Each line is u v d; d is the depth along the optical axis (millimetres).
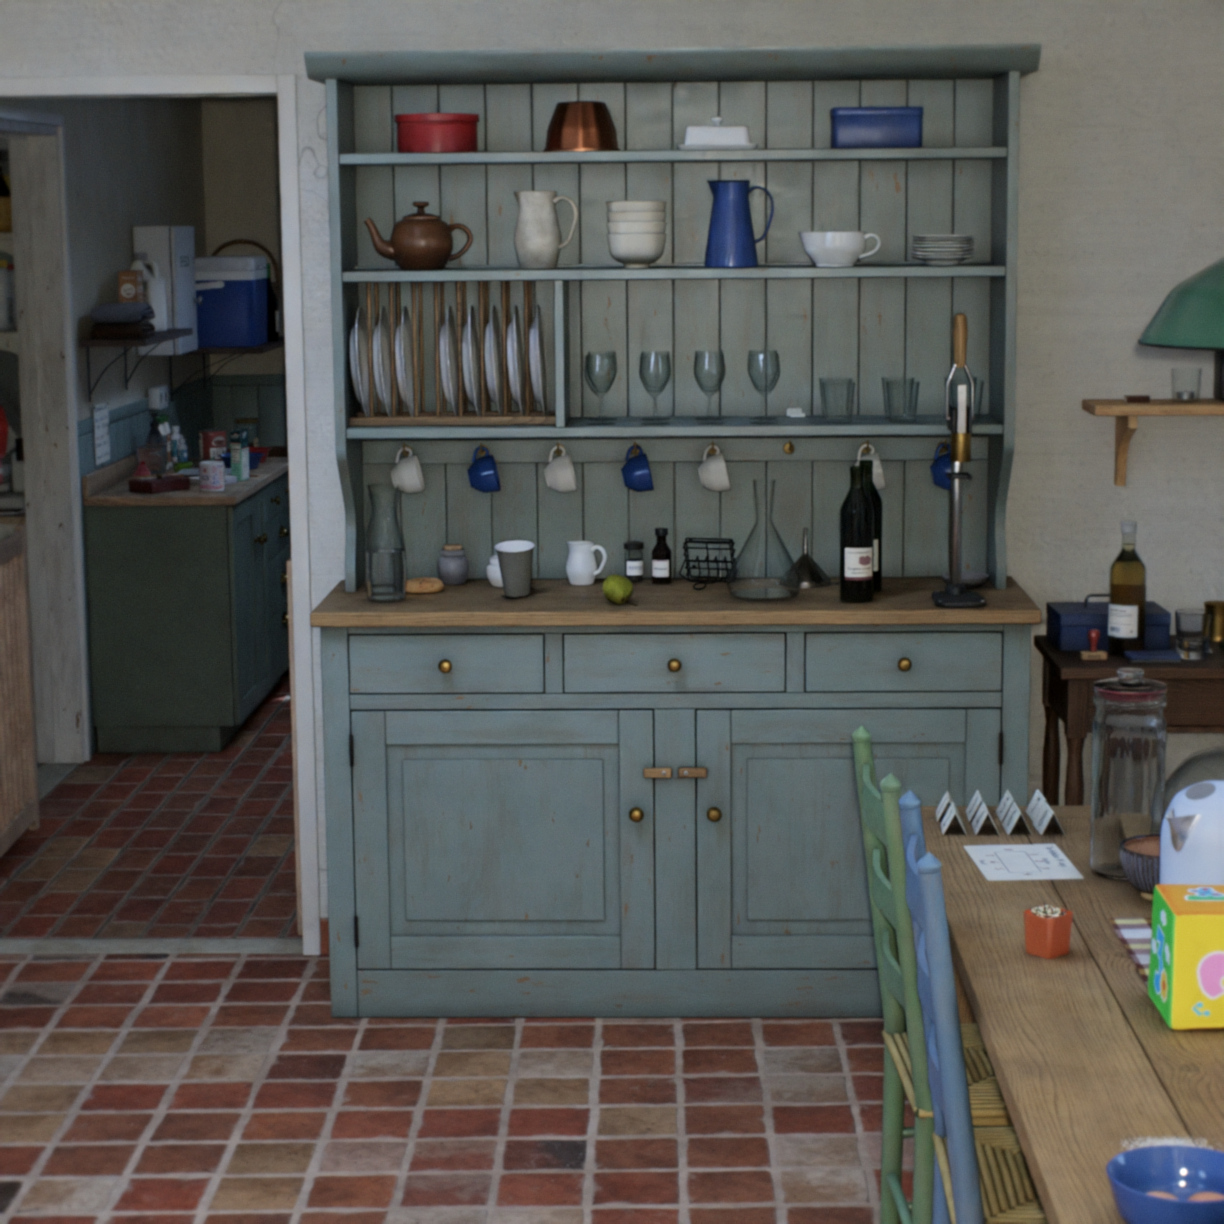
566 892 5574
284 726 8836
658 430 5578
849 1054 5360
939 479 5770
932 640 5455
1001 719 5490
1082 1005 3243
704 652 5474
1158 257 5804
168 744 8420
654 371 5839
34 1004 5754
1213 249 5799
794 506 5880
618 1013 5613
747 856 5550
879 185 5757
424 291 5825
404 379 5592
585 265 5745
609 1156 4797
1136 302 5822
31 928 6364
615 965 5595
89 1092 5176
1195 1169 2561
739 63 5418
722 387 5841
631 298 5814
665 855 5553
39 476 8114
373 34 5776
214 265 9567
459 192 5787
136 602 8337
